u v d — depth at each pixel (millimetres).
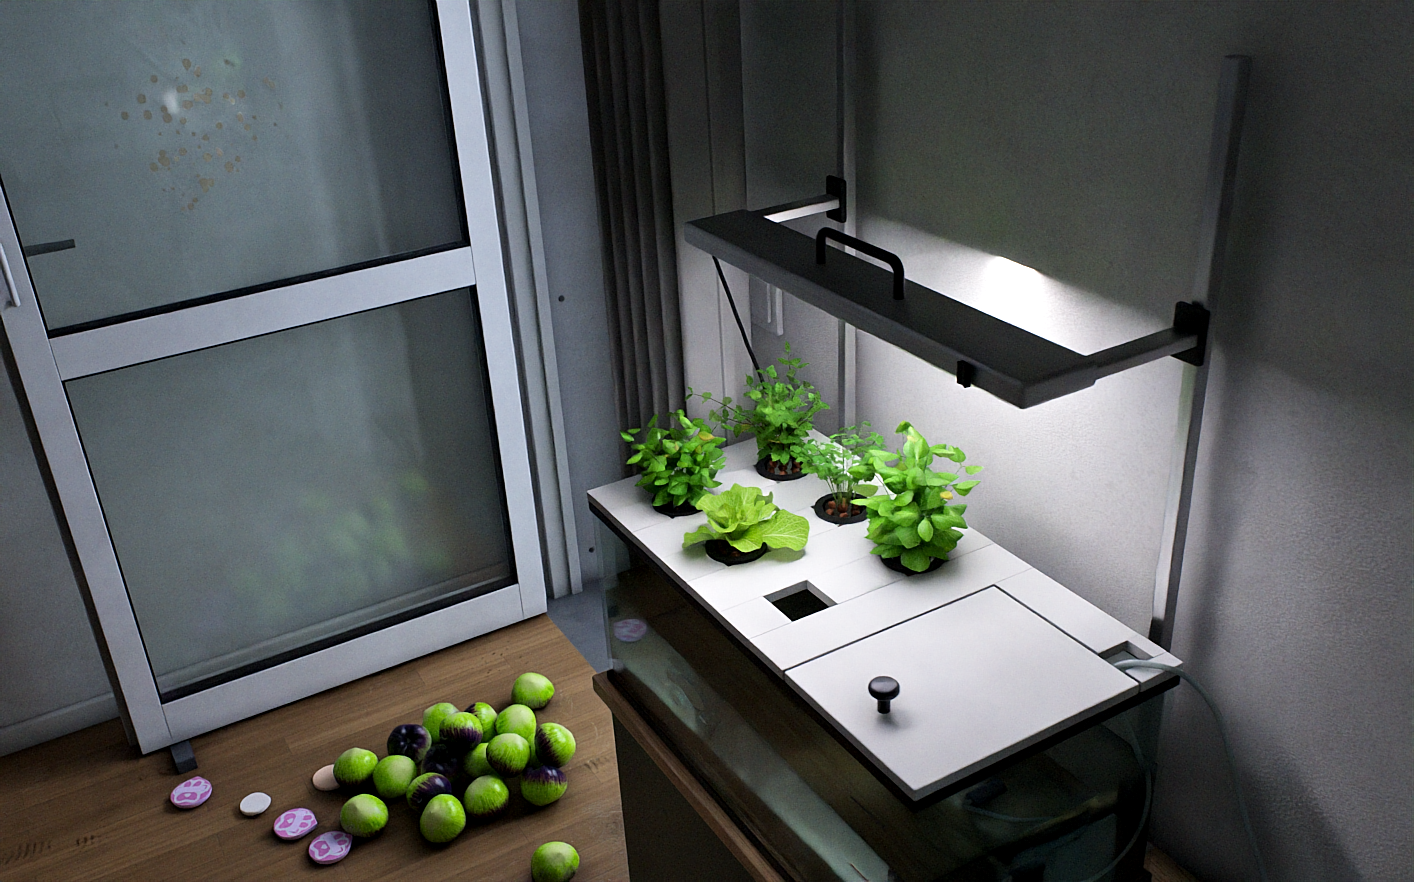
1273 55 990
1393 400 982
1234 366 1104
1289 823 1193
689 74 1411
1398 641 1037
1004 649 1206
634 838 1754
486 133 2594
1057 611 1254
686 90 1418
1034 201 1258
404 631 2860
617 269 1636
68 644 2690
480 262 2618
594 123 1577
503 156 2609
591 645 2919
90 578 2466
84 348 2303
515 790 2520
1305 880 1195
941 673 1180
